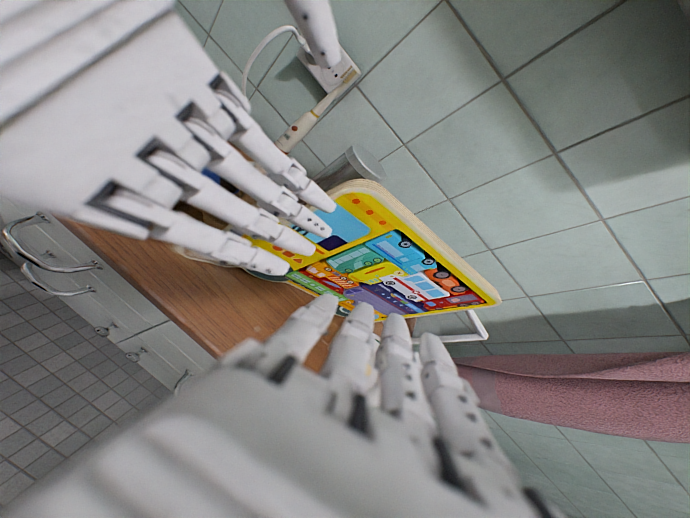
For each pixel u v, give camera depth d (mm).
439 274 235
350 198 177
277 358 56
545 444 656
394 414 58
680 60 245
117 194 64
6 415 570
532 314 466
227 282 288
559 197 349
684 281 339
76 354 694
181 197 83
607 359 369
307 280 296
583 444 595
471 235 434
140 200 65
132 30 50
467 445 56
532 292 442
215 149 81
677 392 303
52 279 518
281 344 63
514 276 441
